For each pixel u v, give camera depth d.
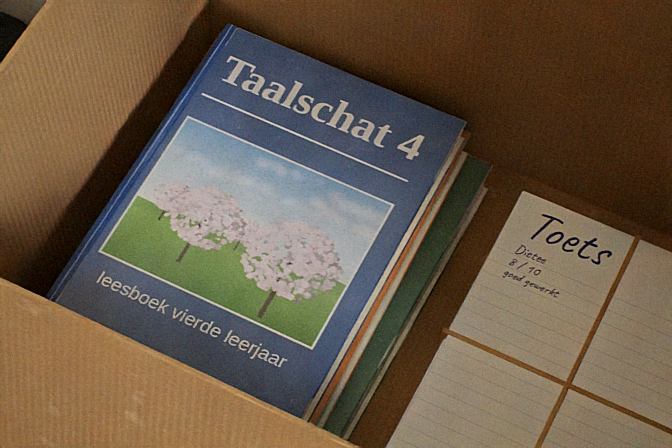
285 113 0.955
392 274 0.924
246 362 0.876
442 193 0.977
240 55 0.976
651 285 0.925
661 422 0.884
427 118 0.952
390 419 0.940
